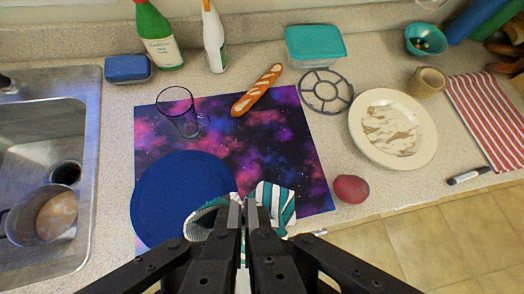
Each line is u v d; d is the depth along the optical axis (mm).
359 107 644
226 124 605
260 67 695
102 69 635
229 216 111
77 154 729
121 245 475
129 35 608
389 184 589
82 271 452
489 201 1592
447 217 1516
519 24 781
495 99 732
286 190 535
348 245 1383
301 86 683
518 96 753
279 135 608
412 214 1499
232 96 640
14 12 521
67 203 667
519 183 1670
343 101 674
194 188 517
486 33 802
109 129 570
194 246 92
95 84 610
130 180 527
